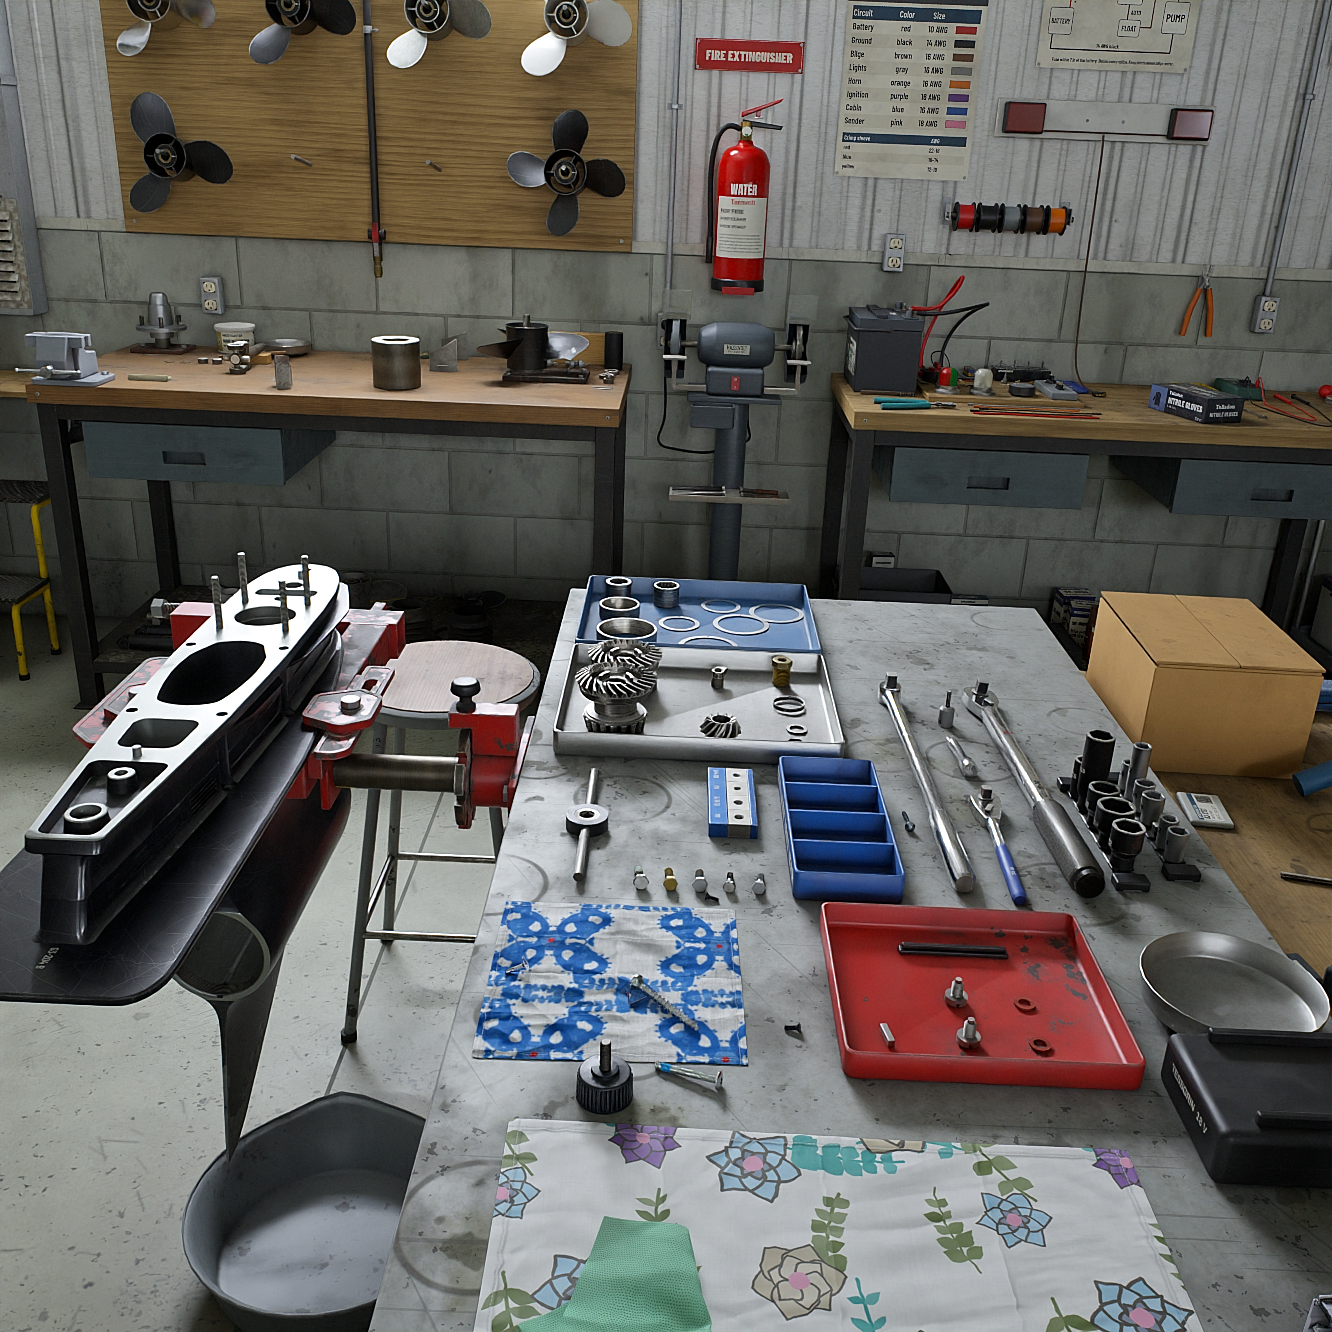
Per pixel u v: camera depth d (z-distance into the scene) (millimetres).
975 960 1079
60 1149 2053
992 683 1649
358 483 4038
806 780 1369
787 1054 963
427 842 2978
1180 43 3511
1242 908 1175
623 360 3874
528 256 3766
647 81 3586
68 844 972
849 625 1828
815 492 4016
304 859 1444
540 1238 793
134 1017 2360
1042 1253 797
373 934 2263
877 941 1099
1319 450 3338
